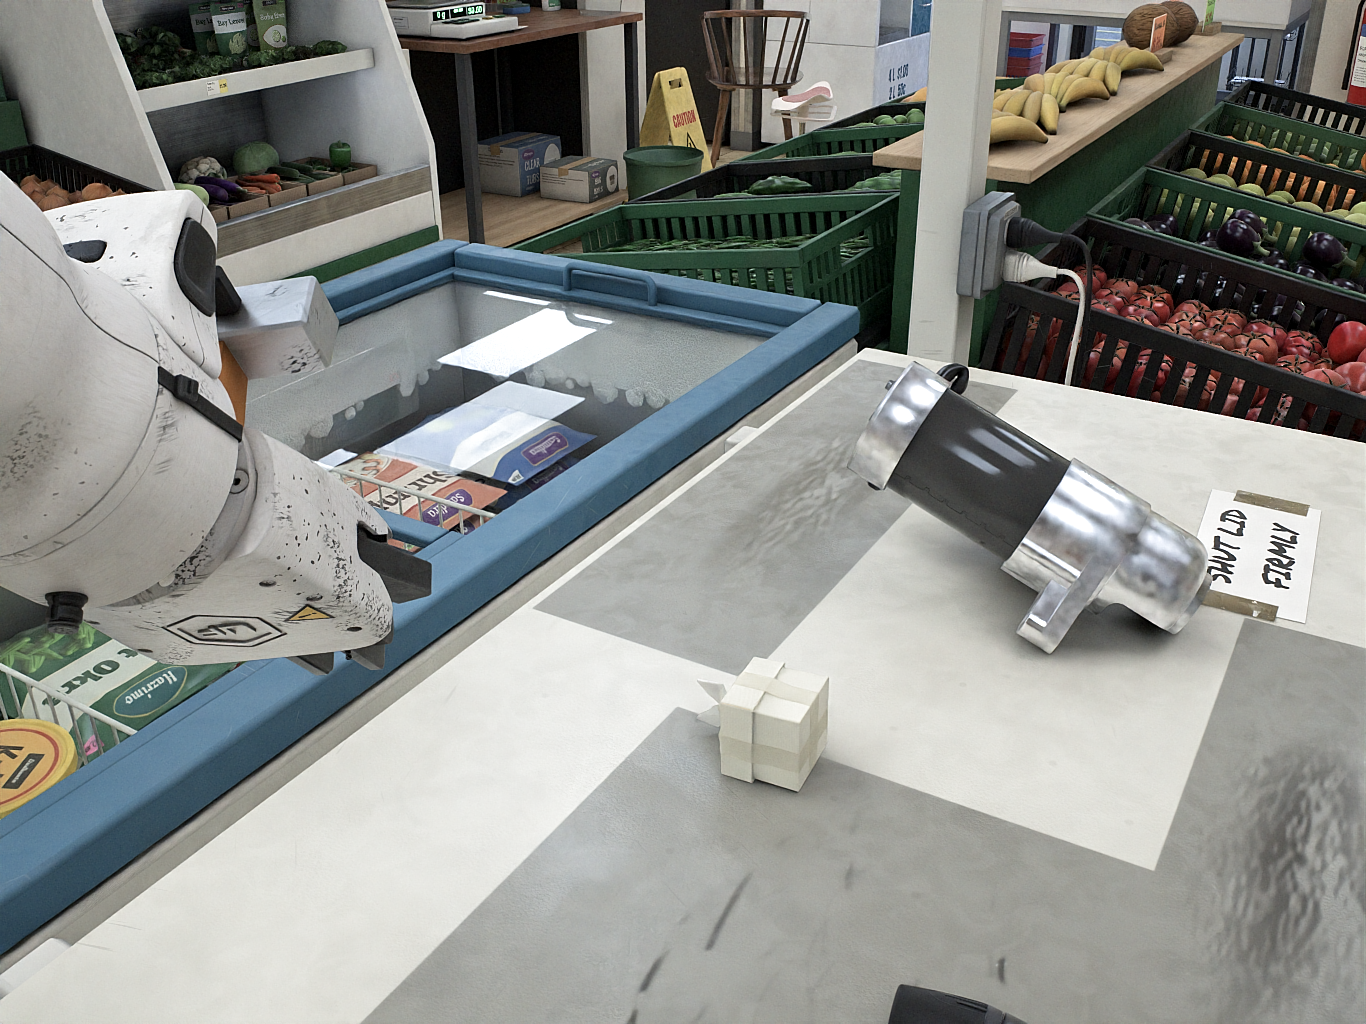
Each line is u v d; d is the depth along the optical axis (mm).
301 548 403
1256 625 900
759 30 6412
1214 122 2774
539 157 5140
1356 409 1427
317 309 441
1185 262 1825
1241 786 743
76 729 1080
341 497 435
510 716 814
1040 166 1723
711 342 1678
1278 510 1057
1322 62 4320
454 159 5221
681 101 5213
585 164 5045
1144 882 674
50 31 3119
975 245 1391
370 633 458
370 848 705
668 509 1071
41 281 282
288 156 4217
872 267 1954
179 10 3823
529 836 713
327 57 3694
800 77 5958
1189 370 1586
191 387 338
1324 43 4293
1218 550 997
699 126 5323
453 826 721
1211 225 2165
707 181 2546
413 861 695
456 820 725
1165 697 824
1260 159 2443
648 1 6632
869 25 6064
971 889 672
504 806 736
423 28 4170
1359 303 1723
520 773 763
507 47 5229
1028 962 626
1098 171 2228
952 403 885
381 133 3962
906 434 874
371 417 1786
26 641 1299
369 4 3781
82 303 305
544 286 1781
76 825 750
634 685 844
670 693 835
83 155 3246
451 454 1731
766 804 736
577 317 1778
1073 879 677
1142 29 2715
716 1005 605
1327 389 1436
